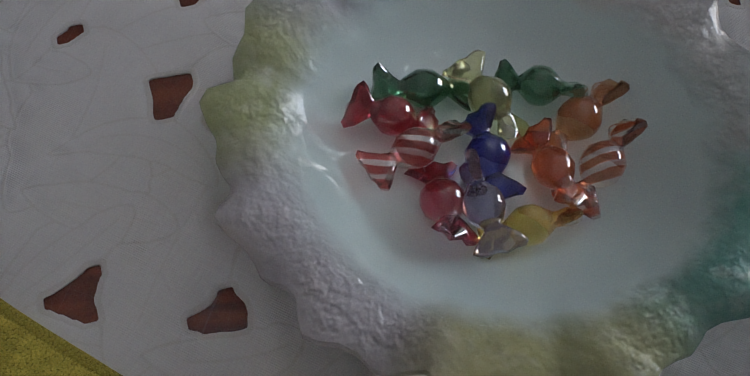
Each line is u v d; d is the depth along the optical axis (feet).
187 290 1.317
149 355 1.263
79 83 1.517
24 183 1.411
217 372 1.251
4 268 1.332
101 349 1.267
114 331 1.281
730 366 1.264
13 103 1.493
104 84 1.516
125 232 1.366
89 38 1.570
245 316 1.299
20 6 1.608
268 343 1.275
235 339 1.277
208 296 1.312
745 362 1.268
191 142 1.455
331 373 1.252
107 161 1.434
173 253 1.348
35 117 1.478
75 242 1.356
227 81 1.522
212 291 1.316
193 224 1.375
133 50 1.556
